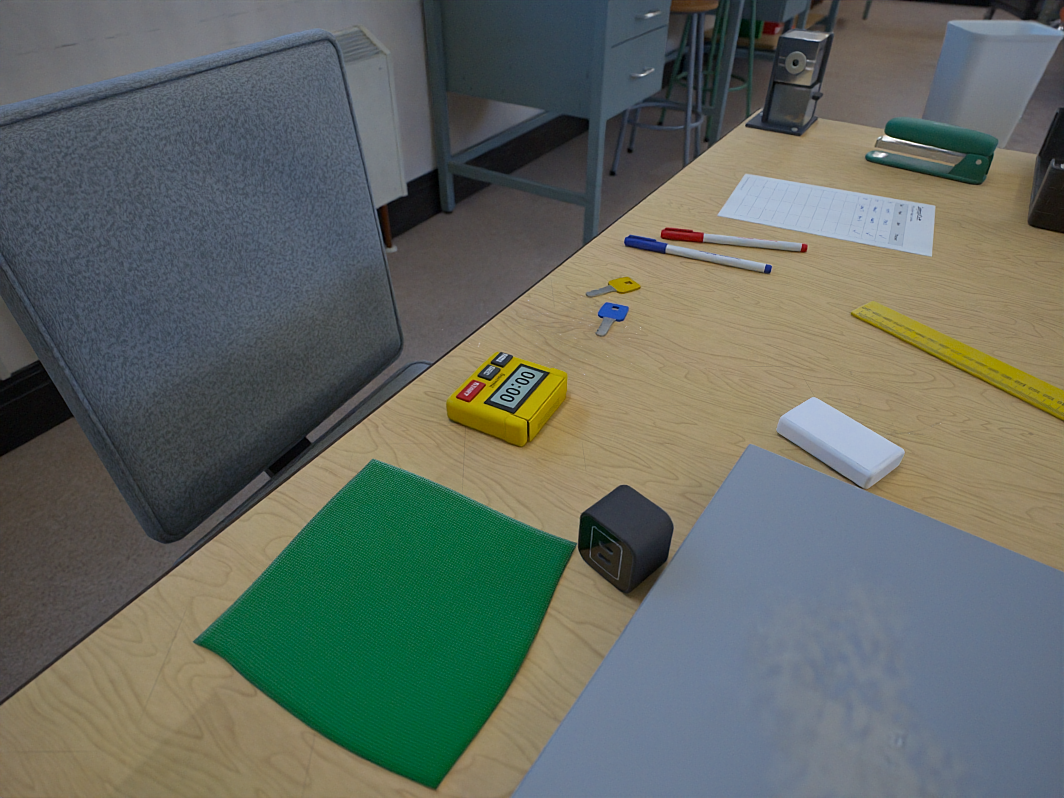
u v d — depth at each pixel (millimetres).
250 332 733
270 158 701
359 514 403
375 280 892
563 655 335
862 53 4637
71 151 538
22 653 1133
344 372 880
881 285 627
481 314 1977
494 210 2550
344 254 831
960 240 702
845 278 637
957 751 279
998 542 393
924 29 5301
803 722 288
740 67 4299
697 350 542
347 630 344
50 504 1391
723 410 484
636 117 2933
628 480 429
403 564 376
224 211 670
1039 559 384
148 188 595
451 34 2146
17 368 1479
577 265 652
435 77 2216
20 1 1266
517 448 451
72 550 1300
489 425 452
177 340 656
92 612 1195
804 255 672
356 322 878
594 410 482
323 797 284
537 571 372
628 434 463
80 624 1177
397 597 359
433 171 2426
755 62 4407
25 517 1363
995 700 296
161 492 687
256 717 310
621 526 346
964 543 364
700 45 2655
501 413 448
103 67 1421
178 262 637
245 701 315
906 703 295
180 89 607
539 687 322
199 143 630
